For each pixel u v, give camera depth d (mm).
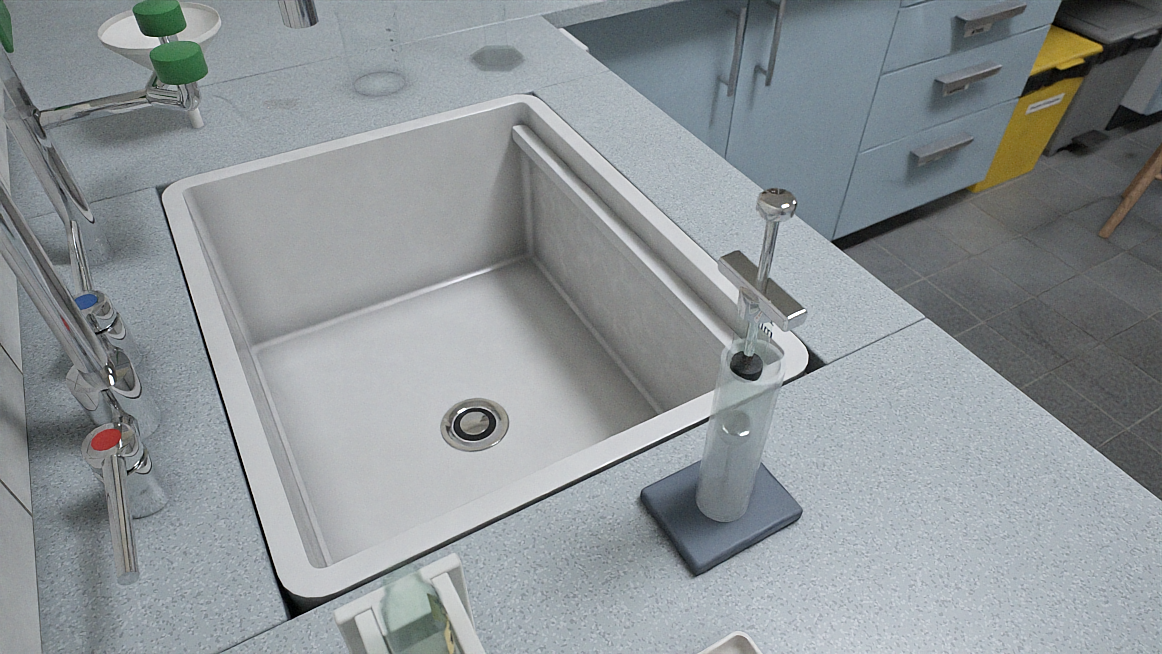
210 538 518
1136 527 533
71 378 539
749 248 751
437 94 966
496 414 904
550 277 1082
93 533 519
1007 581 503
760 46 1497
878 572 506
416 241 1004
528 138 950
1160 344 1943
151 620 477
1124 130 2709
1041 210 2355
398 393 927
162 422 588
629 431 585
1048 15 1926
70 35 1074
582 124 917
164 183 819
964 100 1970
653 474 559
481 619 480
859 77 1705
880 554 516
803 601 491
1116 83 2457
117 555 432
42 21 1106
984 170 2246
